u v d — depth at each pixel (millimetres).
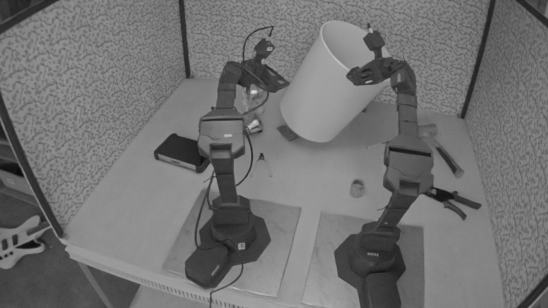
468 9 1358
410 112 801
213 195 1248
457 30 1431
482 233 1123
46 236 2155
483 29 1389
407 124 779
